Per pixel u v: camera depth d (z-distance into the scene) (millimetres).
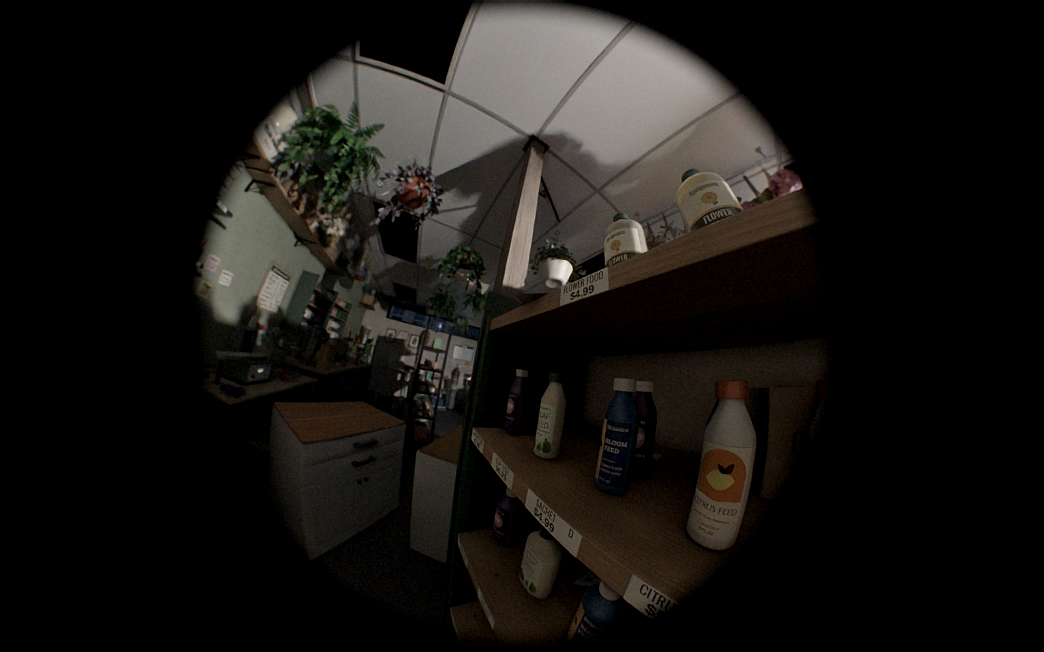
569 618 133
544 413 319
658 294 170
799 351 161
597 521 136
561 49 399
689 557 67
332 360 1745
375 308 4292
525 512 467
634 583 63
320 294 1786
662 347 383
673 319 221
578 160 977
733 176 593
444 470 846
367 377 3350
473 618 223
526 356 579
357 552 519
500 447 327
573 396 659
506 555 290
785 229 52
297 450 514
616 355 581
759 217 66
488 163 1095
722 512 74
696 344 313
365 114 668
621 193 1133
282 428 584
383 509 894
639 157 835
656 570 66
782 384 180
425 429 2235
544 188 1196
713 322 198
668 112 528
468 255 1781
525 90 615
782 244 59
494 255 2261
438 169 1153
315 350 2116
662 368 435
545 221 1592
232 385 508
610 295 196
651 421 242
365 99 577
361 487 772
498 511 357
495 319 469
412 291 3920
